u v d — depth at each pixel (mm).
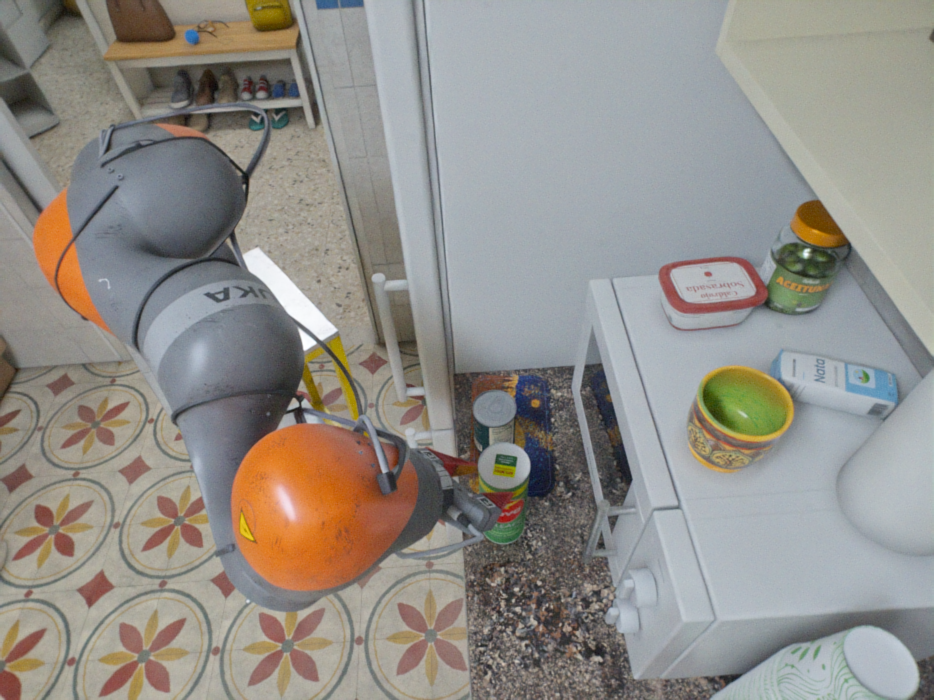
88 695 1601
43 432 2144
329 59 1495
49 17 4432
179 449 2075
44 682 1626
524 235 867
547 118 728
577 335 1048
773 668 556
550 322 1017
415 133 734
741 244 904
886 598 550
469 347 1057
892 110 517
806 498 614
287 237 2781
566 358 1096
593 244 888
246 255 1431
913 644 663
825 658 484
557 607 816
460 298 961
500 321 1008
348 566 451
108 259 572
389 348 1101
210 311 521
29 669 1648
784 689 535
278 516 415
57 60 4072
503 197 814
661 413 686
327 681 1597
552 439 980
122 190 596
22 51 3947
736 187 823
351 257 2673
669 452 654
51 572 1818
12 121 1712
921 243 410
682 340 753
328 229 2805
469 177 787
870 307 774
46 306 2094
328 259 2671
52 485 2007
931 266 396
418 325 1006
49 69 3990
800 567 570
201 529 1885
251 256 1428
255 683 1601
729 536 592
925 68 560
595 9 636
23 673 1643
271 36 3085
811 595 554
